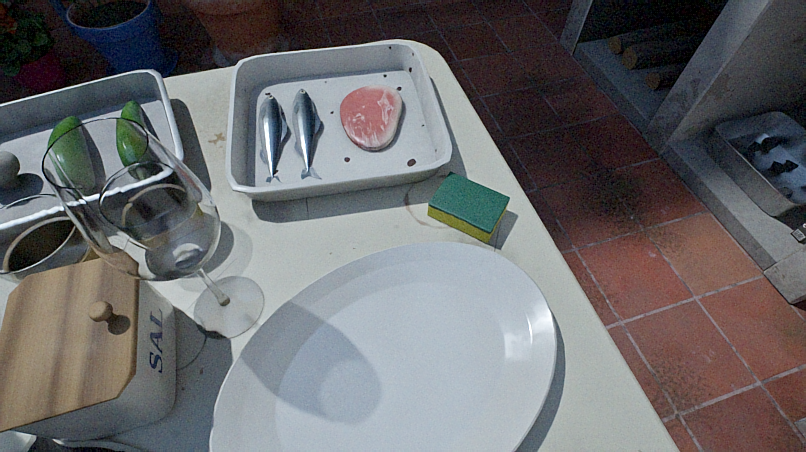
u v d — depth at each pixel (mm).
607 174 1468
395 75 639
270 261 462
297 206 504
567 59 1837
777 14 1102
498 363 396
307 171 528
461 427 365
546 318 403
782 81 1373
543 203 1394
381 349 402
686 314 1181
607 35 1820
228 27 1578
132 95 595
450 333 412
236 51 1688
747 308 1193
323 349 402
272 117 559
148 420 357
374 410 372
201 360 401
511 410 365
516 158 1505
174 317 417
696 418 1029
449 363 396
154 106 594
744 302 1203
